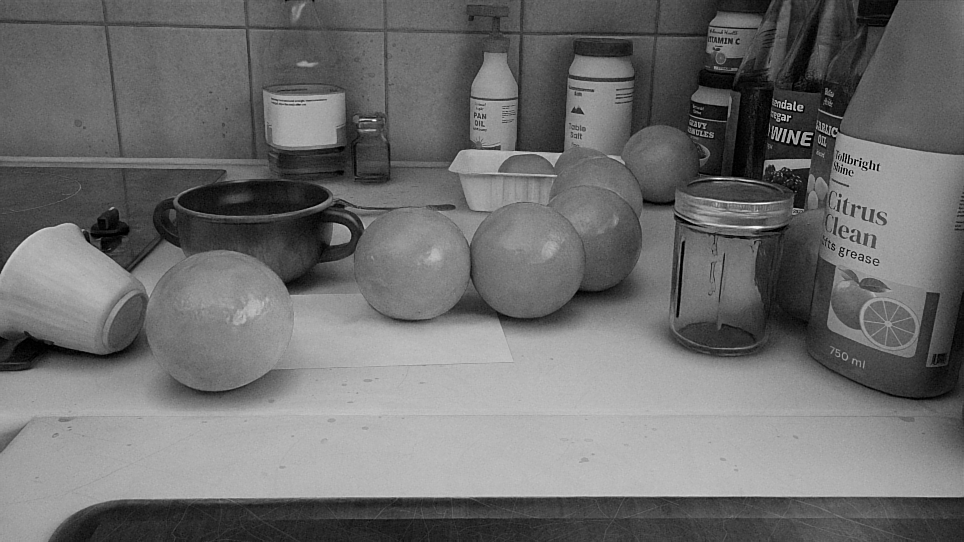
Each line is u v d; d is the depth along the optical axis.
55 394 0.506
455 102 1.049
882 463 0.454
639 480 0.434
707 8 1.025
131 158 1.056
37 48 1.014
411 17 1.017
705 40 1.037
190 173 0.988
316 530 0.387
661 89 1.053
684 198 0.553
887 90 0.496
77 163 1.048
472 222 0.850
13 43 1.011
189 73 1.028
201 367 0.479
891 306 0.509
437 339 0.587
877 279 0.512
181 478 0.428
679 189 0.560
